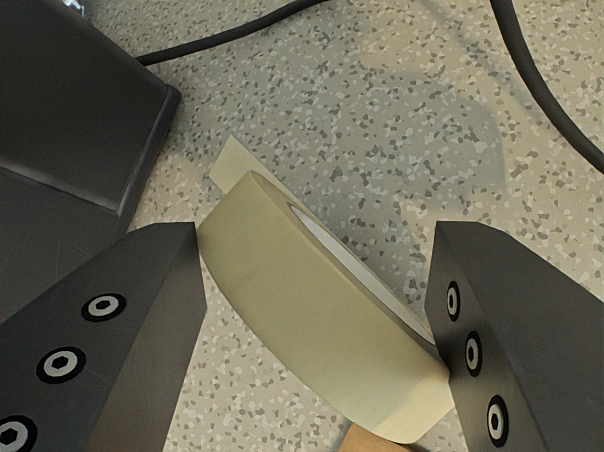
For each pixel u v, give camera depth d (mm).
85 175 173
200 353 185
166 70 229
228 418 174
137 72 181
